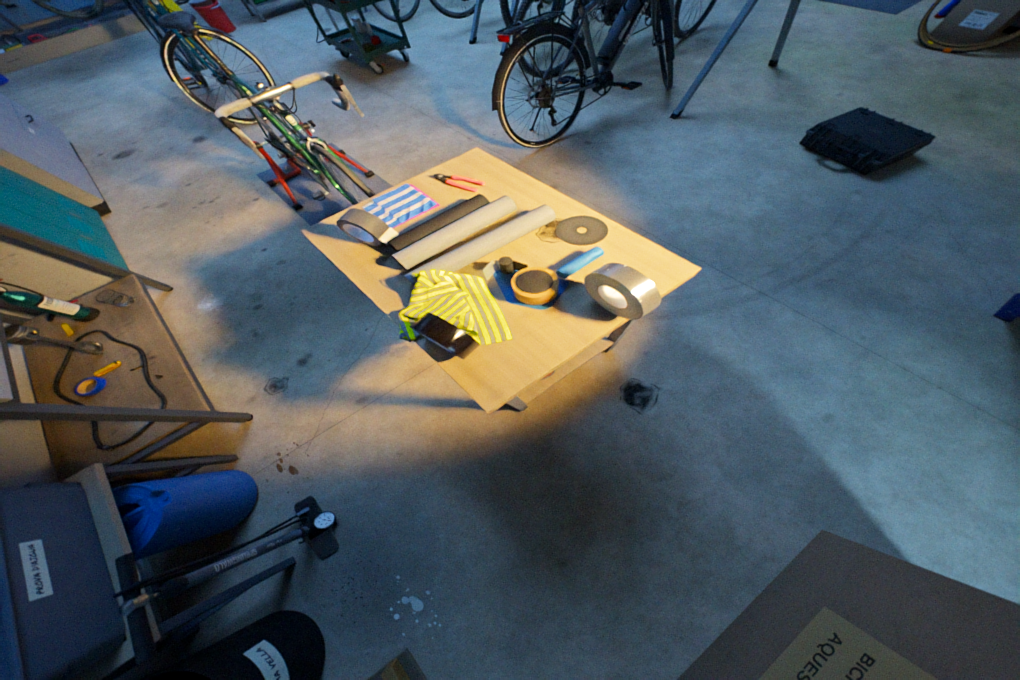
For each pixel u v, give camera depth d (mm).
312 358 1637
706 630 1047
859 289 1575
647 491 1244
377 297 774
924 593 786
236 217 2202
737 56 2654
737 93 2413
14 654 626
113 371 1452
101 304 1649
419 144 2430
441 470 1339
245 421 1489
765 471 1244
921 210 1770
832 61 2511
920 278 1577
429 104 2684
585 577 1136
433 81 2859
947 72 2330
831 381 1382
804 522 1160
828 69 2465
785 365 1430
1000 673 602
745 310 1571
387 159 2374
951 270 1584
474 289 746
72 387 1430
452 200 914
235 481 1295
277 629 1037
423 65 3014
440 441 1394
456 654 1068
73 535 845
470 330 689
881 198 1832
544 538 1199
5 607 664
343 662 1081
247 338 1727
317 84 3004
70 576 779
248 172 2436
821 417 1319
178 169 2529
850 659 765
